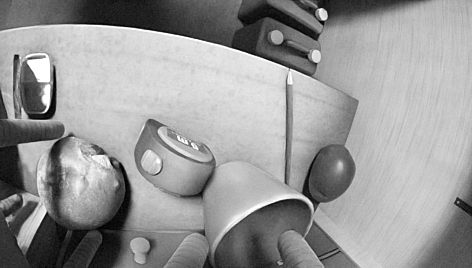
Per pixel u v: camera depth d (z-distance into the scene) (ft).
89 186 0.415
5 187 0.371
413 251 1.105
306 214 0.561
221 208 0.491
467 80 0.730
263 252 0.626
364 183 1.880
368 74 1.896
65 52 0.387
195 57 0.553
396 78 1.536
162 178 0.430
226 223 0.433
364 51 1.921
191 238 0.326
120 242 0.588
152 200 0.680
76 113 0.470
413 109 1.360
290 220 0.637
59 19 1.836
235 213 0.440
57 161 0.370
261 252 0.628
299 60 2.505
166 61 0.526
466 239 0.597
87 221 0.417
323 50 2.619
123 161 0.587
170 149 0.426
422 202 1.168
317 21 2.358
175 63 0.538
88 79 0.452
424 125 1.240
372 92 1.855
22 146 0.403
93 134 0.516
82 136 0.502
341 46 2.278
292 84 0.681
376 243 1.548
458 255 0.616
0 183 0.359
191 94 0.593
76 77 0.432
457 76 0.834
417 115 1.317
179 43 0.519
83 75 0.440
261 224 0.720
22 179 0.430
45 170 0.346
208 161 0.503
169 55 0.522
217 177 0.639
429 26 1.012
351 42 2.104
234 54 0.591
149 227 0.720
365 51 1.907
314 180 0.807
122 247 0.570
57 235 0.555
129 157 0.590
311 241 0.856
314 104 0.784
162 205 0.703
